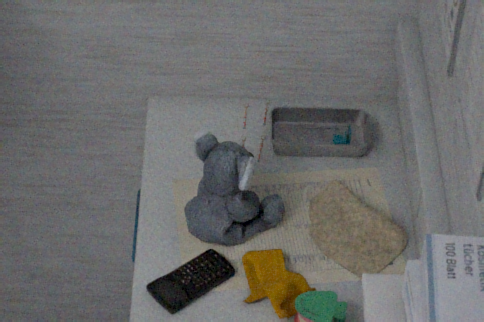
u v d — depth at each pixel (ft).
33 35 8.706
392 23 8.664
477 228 6.474
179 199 8.336
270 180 8.499
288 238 8.125
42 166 9.542
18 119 9.222
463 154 6.887
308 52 8.827
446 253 5.030
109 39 8.735
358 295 7.807
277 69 8.928
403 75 8.272
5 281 10.415
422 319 4.989
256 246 8.064
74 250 10.170
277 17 8.621
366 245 8.089
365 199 8.407
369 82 9.015
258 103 9.058
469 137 6.612
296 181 8.502
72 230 10.013
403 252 8.080
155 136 8.765
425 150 7.662
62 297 10.556
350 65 8.909
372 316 5.272
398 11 8.595
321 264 7.977
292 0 8.526
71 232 10.029
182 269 7.831
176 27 8.671
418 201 7.538
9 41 8.739
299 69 8.929
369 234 8.099
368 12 8.599
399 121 8.959
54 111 9.173
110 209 9.858
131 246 10.144
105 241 10.102
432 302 4.845
